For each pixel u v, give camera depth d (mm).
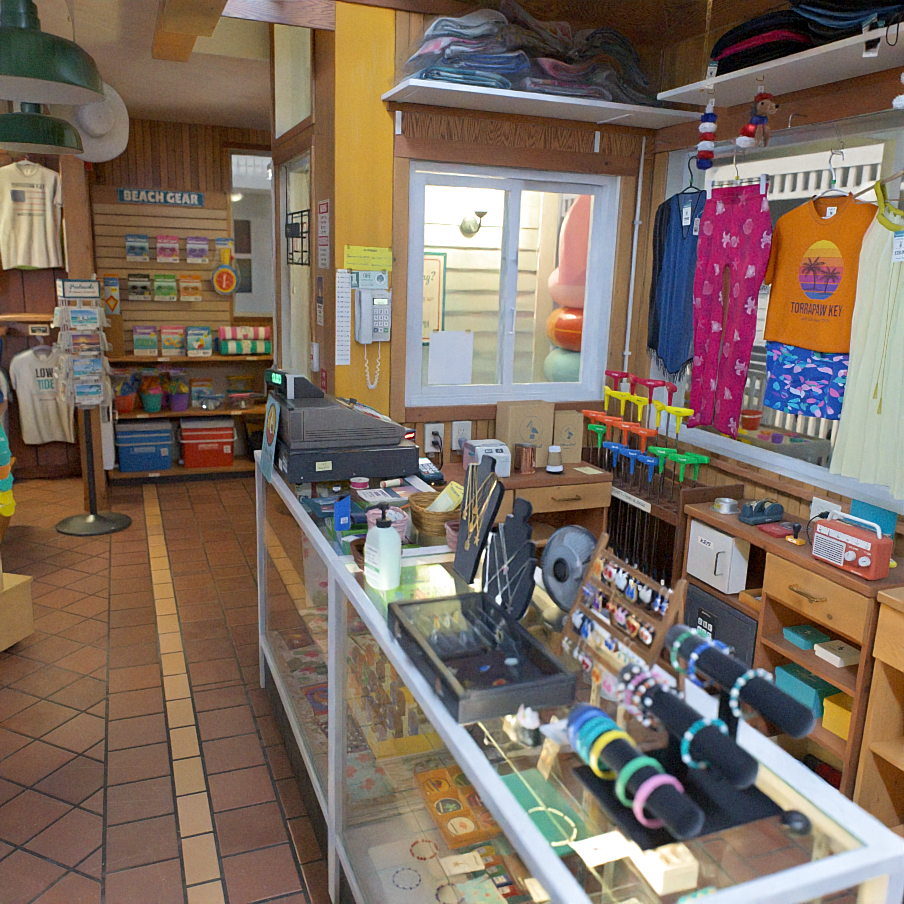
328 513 2327
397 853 2038
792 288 2694
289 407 2569
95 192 5865
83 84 1777
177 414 6019
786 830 1063
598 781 1150
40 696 3150
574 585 1594
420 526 2199
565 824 1657
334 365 3139
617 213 3449
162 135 5974
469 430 3365
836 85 2538
